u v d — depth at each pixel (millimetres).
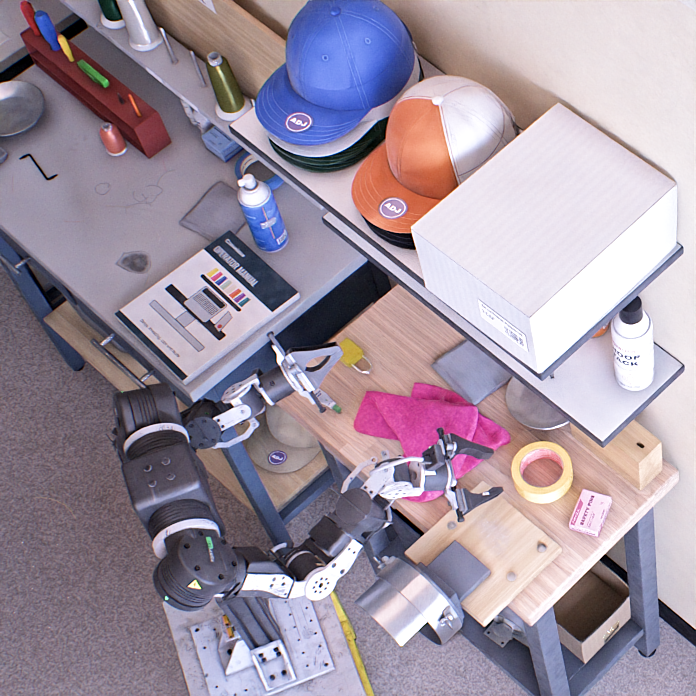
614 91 2169
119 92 3254
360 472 2925
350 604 3746
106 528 3850
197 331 3048
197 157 3287
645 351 2510
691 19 1915
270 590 2600
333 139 2341
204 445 2822
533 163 2226
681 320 2523
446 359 3026
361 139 2400
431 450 2692
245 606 2951
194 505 2538
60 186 3251
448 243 2156
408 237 2314
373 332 3067
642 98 2128
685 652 3682
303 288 3120
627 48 2067
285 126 2342
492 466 2917
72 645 3697
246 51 2967
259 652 3115
